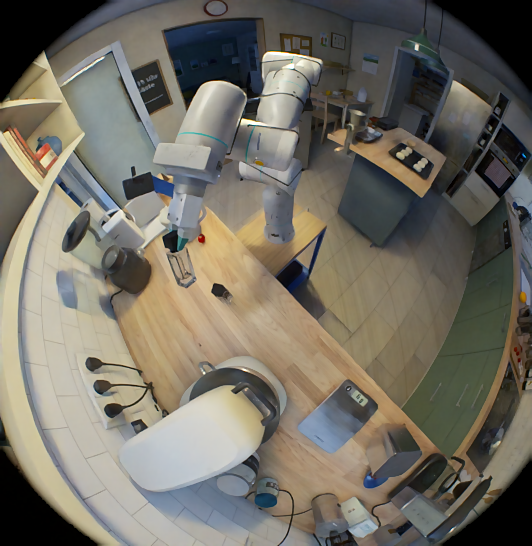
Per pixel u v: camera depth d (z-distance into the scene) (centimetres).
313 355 52.2
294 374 50.3
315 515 20.9
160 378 50.7
